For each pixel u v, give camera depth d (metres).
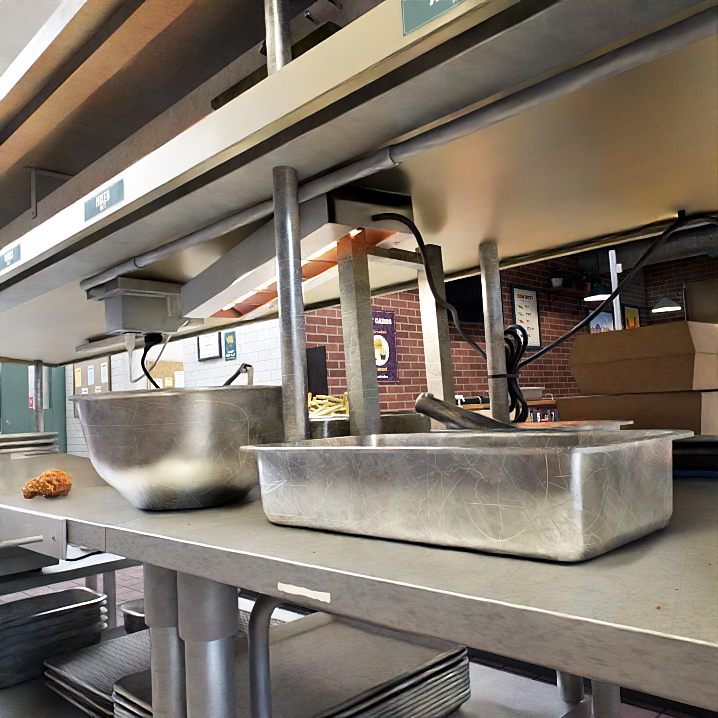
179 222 0.828
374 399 0.752
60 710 1.124
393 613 0.345
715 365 0.759
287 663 1.061
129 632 1.490
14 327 1.641
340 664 1.045
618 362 0.781
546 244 0.910
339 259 0.772
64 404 7.829
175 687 0.578
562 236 0.878
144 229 0.858
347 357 0.759
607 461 0.367
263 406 0.667
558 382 7.510
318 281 0.919
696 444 0.700
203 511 0.646
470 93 0.525
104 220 0.796
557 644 0.279
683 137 0.619
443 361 0.871
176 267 1.091
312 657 1.081
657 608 0.277
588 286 7.920
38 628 1.272
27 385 7.545
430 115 0.559
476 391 6.374
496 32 0.456
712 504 0.527
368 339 0.758
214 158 0.625
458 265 1.016
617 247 7.814
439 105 0.543
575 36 0.453
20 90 1.103
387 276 1.088
